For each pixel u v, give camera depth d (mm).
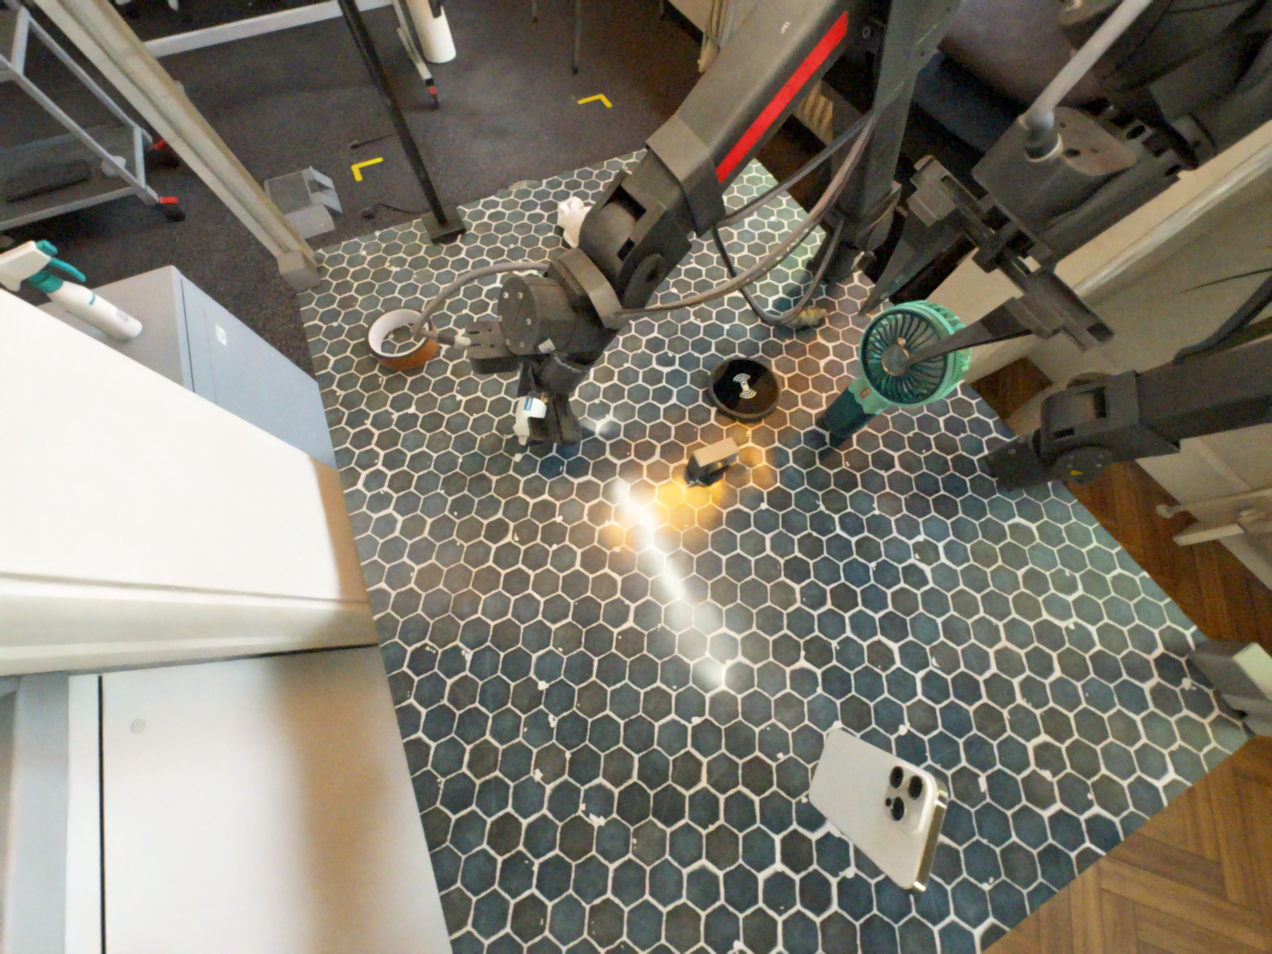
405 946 512
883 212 506
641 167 304
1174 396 340
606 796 381
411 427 527
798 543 470
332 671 602
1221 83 183
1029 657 425
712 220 323
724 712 406
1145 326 1189
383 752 630
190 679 408
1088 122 195
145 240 1706
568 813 376
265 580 370
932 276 1147
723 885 357
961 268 1026
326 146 1941
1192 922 904
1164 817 975
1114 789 382
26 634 234
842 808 330
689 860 363
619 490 495
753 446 517
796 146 1938
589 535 474
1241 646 401
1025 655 426
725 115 272
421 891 578
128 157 1647
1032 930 899
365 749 596
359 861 503
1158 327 1167
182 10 2330
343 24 2368
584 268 333
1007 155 195
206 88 2125
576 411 536
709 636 433
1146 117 203
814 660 424
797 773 387
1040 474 454
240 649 395
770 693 413
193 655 355
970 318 1050
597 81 2144
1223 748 394
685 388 549
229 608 332
